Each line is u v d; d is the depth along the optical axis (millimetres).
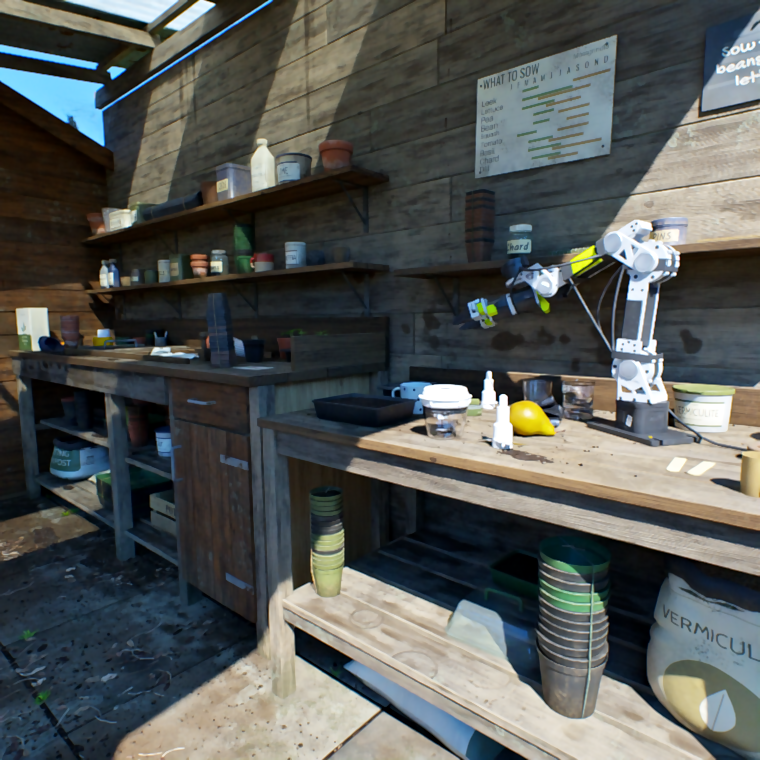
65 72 3093
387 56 1886
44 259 3255
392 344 1998
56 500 3168
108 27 2669
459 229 1760
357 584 1529
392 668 1202
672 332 1372
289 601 1440
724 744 926
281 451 1397
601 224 1463
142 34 2796
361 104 1986
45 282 3268
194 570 1893
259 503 1608
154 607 1976
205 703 1476
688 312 1344
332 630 1321
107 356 2424
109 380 2220
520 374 1629
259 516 1615
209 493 1775
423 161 1828
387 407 1277
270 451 1413
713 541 754
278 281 2406
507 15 1582
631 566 1496
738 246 1105
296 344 1653
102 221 3268
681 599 978
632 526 826
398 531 2068
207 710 1449
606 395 1465
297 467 1744
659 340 1394
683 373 1364
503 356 1697
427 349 1893
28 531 2695
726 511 723
